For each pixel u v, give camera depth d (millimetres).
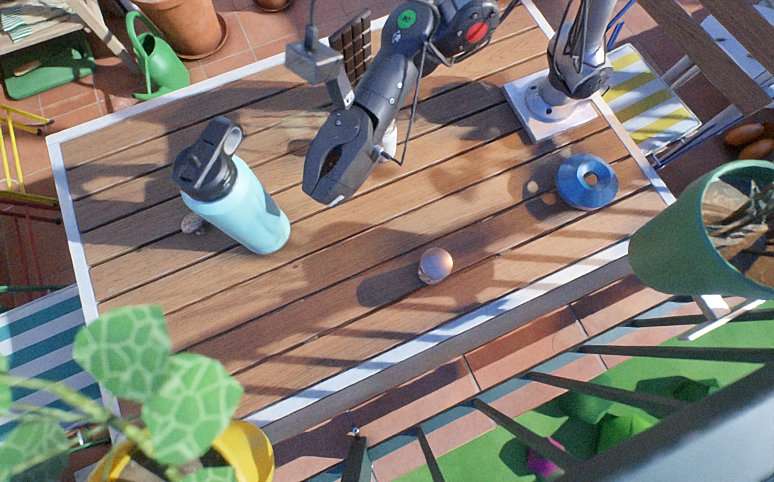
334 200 465
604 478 221
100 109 1553
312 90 709
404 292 600
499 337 680
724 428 225
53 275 1354
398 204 643
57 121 1534
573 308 694
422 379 659
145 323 203
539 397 651
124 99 1564
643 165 664
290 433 708
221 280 606
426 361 865
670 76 1221
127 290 609
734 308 433
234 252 619
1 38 1321
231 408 200
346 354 573
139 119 691
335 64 338
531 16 763
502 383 590
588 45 524
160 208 641
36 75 1565
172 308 593
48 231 1400
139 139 680
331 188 431
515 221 634
